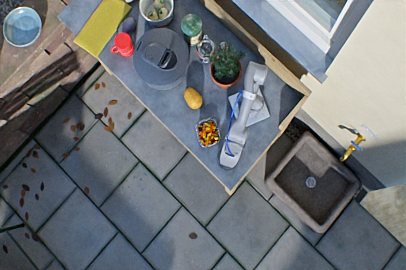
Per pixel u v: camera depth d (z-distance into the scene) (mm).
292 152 2754
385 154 2205
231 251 2855
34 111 2881
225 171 2087
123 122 3033
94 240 2896
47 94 2844
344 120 2283
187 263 2850
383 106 1845
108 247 2886
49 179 2979
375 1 1373
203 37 2210
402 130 1875
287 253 2840
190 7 2242
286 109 2130
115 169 2976
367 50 1618
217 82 2029
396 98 1715
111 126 3028
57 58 2668
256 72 1648
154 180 2954
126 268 2858
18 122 2788
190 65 2186
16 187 2977
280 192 2717
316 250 2841
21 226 2898
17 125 2801
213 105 2146
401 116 1791
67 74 2863
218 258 2849
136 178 2960
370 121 2052
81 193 2955
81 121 3044
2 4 3231
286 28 2087
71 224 2920
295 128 2986
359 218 2864
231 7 2314
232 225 2884
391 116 1857
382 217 2860
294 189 2822
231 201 2912
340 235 2849
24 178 2986
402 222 2850
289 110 2129
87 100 3069
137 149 2995
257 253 2847
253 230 2874
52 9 2418
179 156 2977
